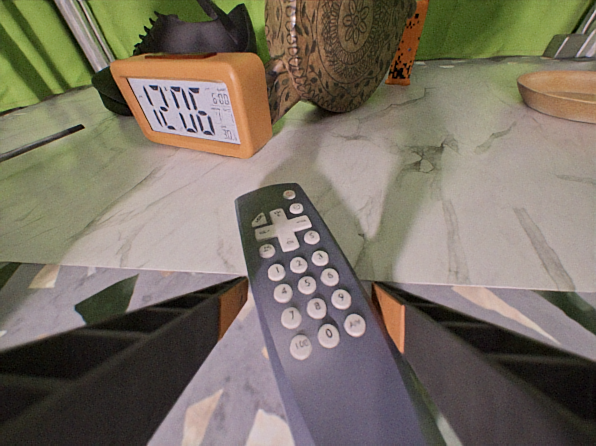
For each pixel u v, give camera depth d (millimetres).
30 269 140
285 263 106
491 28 463
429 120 265
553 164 186
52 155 257
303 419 66
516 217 145
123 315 57
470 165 192
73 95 469
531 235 134
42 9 449
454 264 123
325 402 69
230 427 81
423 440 62
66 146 273
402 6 262
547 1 436
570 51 444
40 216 176
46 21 458
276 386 81
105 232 158
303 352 78
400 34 282
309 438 64
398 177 185
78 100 431
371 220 151
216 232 152
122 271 134
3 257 147
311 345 82
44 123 342
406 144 225
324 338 80
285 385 73
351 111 301
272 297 94
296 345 79
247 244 115
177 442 79
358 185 180
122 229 159
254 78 185
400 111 291
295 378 74
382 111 294
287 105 253
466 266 122
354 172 194
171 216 166
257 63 186
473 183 174
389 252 131
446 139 228
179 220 163
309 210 131
